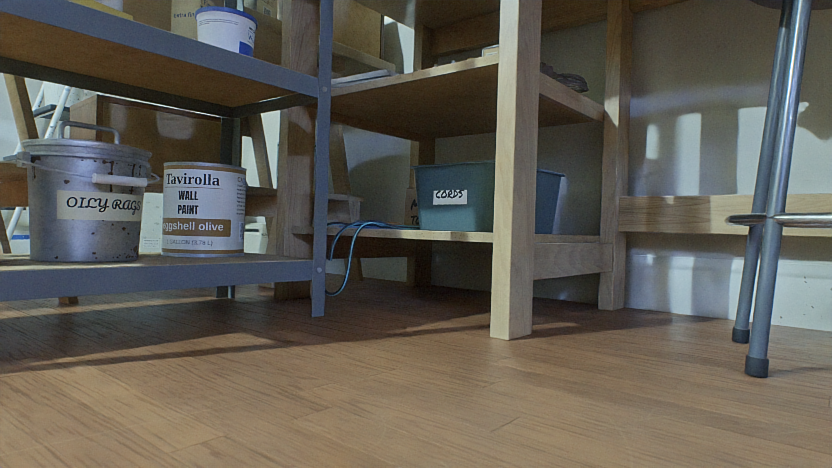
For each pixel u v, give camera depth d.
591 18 1.436
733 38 1.274
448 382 0.663
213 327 0.966
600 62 1.478
